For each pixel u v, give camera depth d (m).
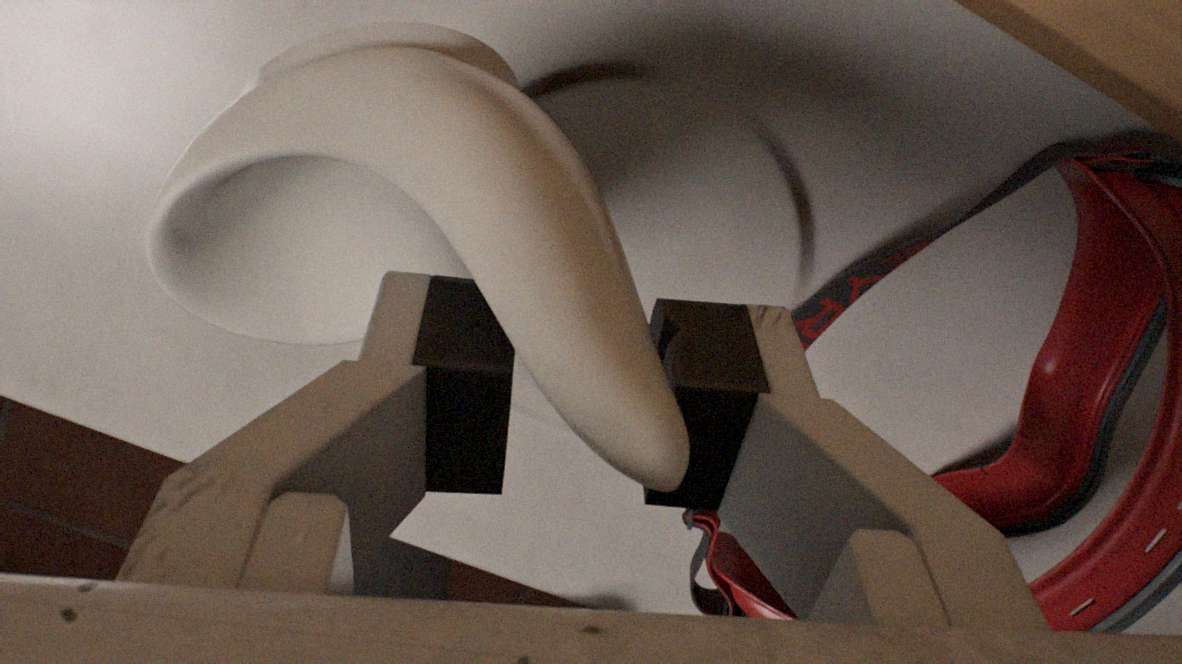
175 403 0.237
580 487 0.256
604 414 0.067
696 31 0.204
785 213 0.224
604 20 0.202
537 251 0.078
